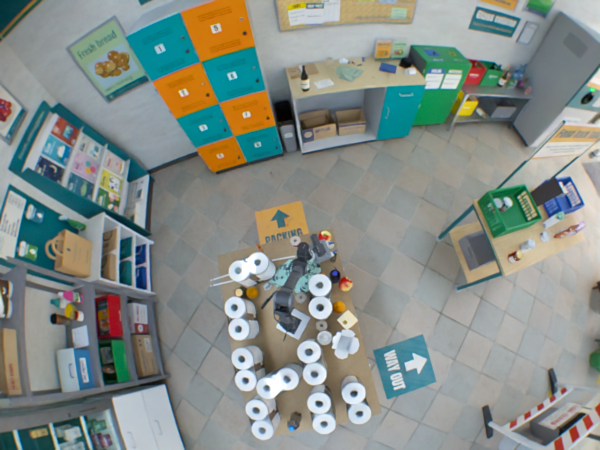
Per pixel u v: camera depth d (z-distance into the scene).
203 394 1.877
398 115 2.307
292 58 1.878
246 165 2.604
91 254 1.438
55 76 0.910
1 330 0.511
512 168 2.721
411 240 2.376
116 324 1.481
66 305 1.127
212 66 1.337
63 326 1.134
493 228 1.576
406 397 1.930
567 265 2.330
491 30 1.754
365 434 1.821
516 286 2.249
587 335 2.057
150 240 2.321
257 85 1.634
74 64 0.954
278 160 2.634
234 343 1.359
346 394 1.092
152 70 1.150
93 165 1.582
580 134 1.004
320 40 1.760
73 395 0.801
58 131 1.150
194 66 1.277
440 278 2.266
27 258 0.898
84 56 0.958
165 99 1.418
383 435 1.817
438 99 2.359
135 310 1.789
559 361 1.982
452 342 2.082
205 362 1.974
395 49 1.913
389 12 1.558
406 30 1.776
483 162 2.719
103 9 0.733
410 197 2.522
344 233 2.383
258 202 2.469
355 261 2.302
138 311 1.828
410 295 2.213
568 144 1.109
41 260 1.034
